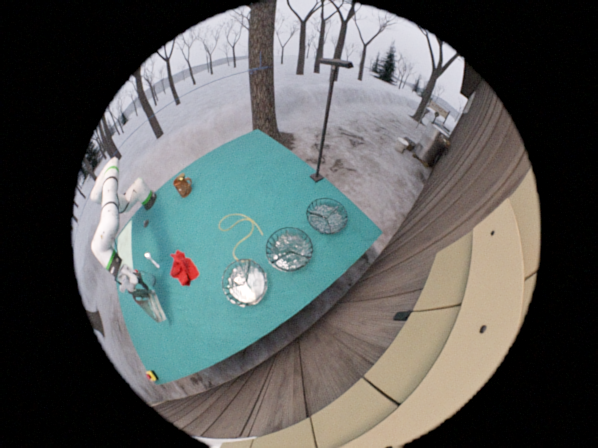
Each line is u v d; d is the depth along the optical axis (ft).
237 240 2.266
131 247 1.913
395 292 1.648
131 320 1.179
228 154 3.187
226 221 2.394
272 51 2.902
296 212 2.545
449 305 0.368
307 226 2.447
